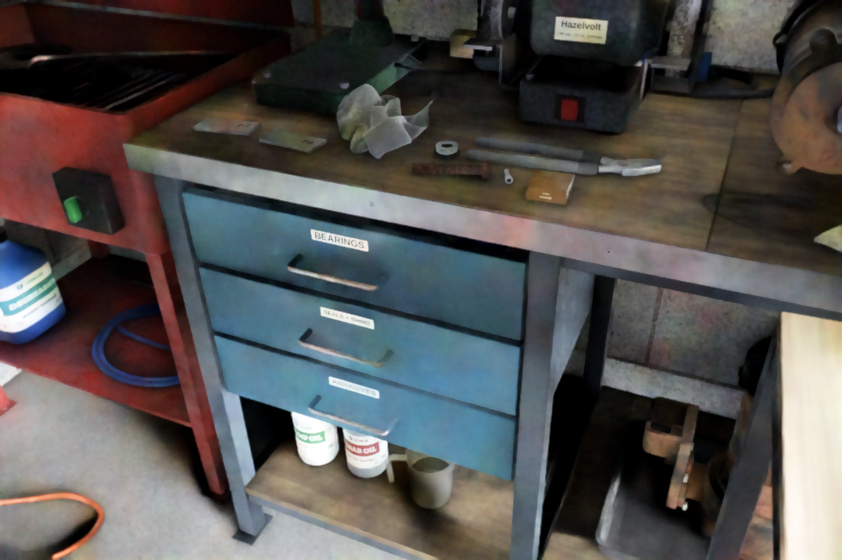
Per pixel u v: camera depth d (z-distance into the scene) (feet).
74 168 4.128
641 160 3.123
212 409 4.551
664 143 3.356
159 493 5.508
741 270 2.575
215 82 4.377
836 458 1.903
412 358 3.631
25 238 6.444
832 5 3.032
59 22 5.759
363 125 3.243
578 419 5.397
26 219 4.586
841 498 1.800
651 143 3.360
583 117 3.455
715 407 5.389
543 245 2.849
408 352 3.620
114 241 4.347
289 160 3.300
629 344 5.409
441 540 4.499
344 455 5.082
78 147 4.045
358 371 3.900
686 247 2.626
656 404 4.457
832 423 2.004
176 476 5.638
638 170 3.060
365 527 4.589
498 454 3.737
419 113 3.661
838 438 1.959
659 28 3.270
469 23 4.644
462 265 3.205
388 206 3.056
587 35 3.318
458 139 3.450
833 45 2.564
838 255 2.553
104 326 5.977
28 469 5.737
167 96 4.040
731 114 3.617
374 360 3.750
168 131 3.605
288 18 4.956
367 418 4.014
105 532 5.235
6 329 5.804
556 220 2.799
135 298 6.392
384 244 3.323
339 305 3.646
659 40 3.336
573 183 2.998
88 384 5.485
